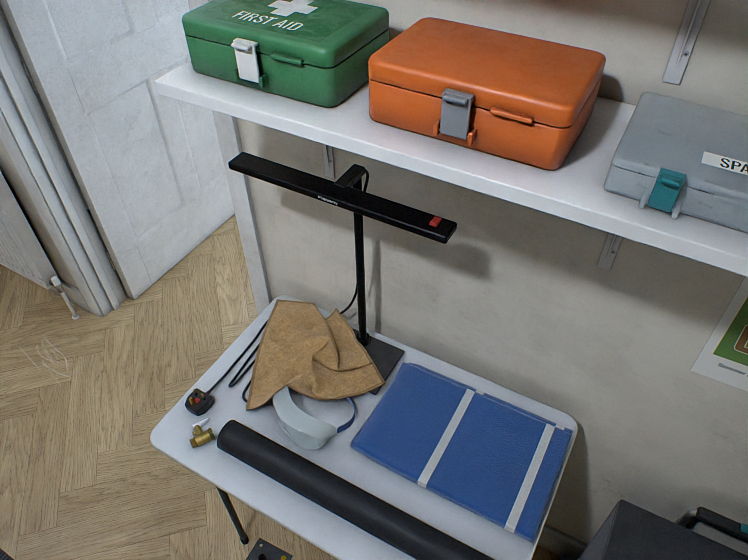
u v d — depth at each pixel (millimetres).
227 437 1154
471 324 1254
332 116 765
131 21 1953
